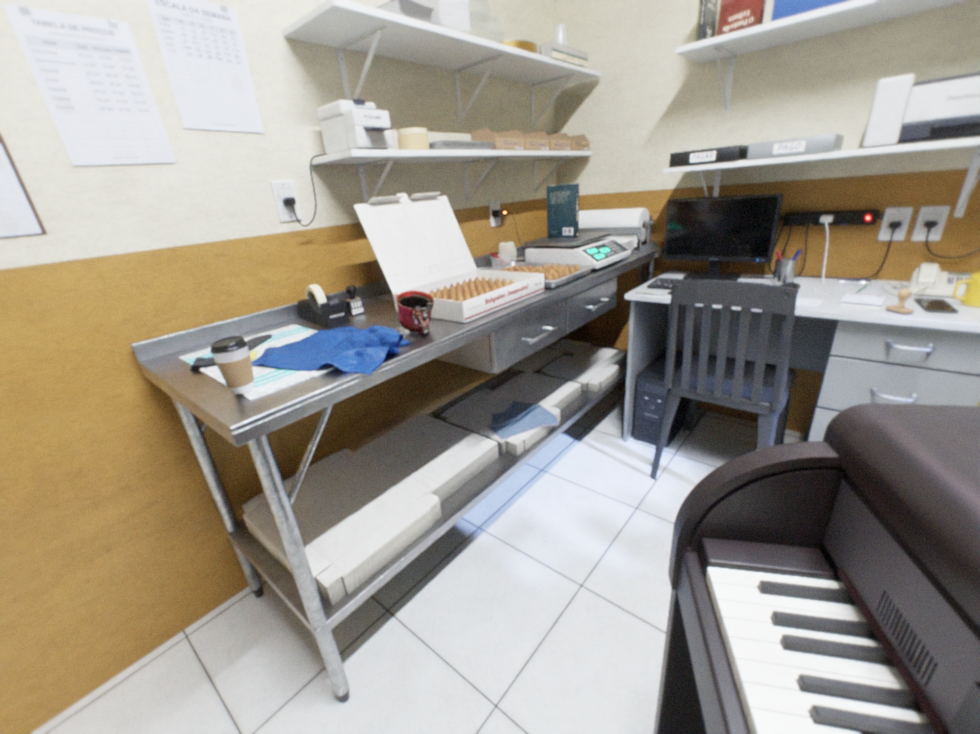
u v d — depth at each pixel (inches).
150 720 44.63
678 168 68.34
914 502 15.33
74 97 37.88
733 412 89.06
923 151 59.83
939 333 50.20
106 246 41.43
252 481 56.97
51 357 40.04
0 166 35.40
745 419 87.99
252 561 48.27
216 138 46.46
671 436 81.32
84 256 40.39
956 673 13.77
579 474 76.14
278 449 58.87
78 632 45.77
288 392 33.70
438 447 61.46
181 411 46.11
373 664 48.06
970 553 13.12
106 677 48.58
